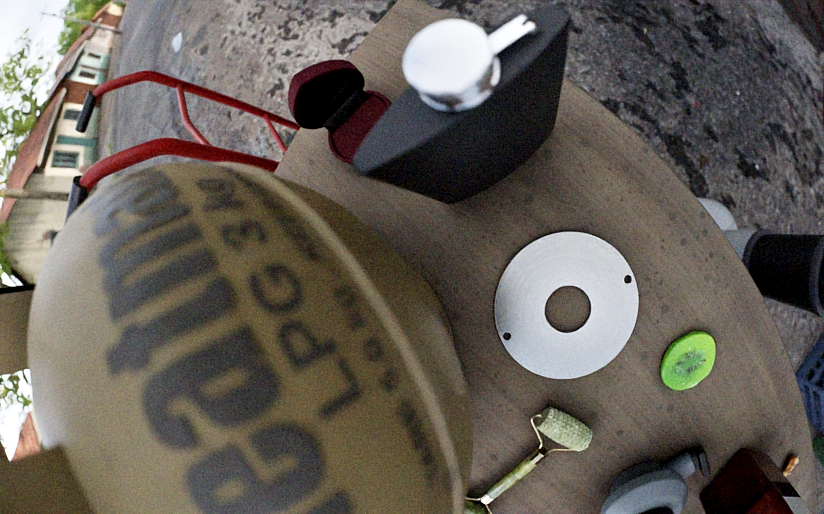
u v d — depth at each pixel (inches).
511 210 7.20
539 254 6.88
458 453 2.93
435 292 8.13
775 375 3.79
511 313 7.23
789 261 7.99
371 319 2.84
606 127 6.06
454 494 2.80
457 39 2.52
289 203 3.33
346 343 2.37
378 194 8.62
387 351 2.75
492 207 7.38
